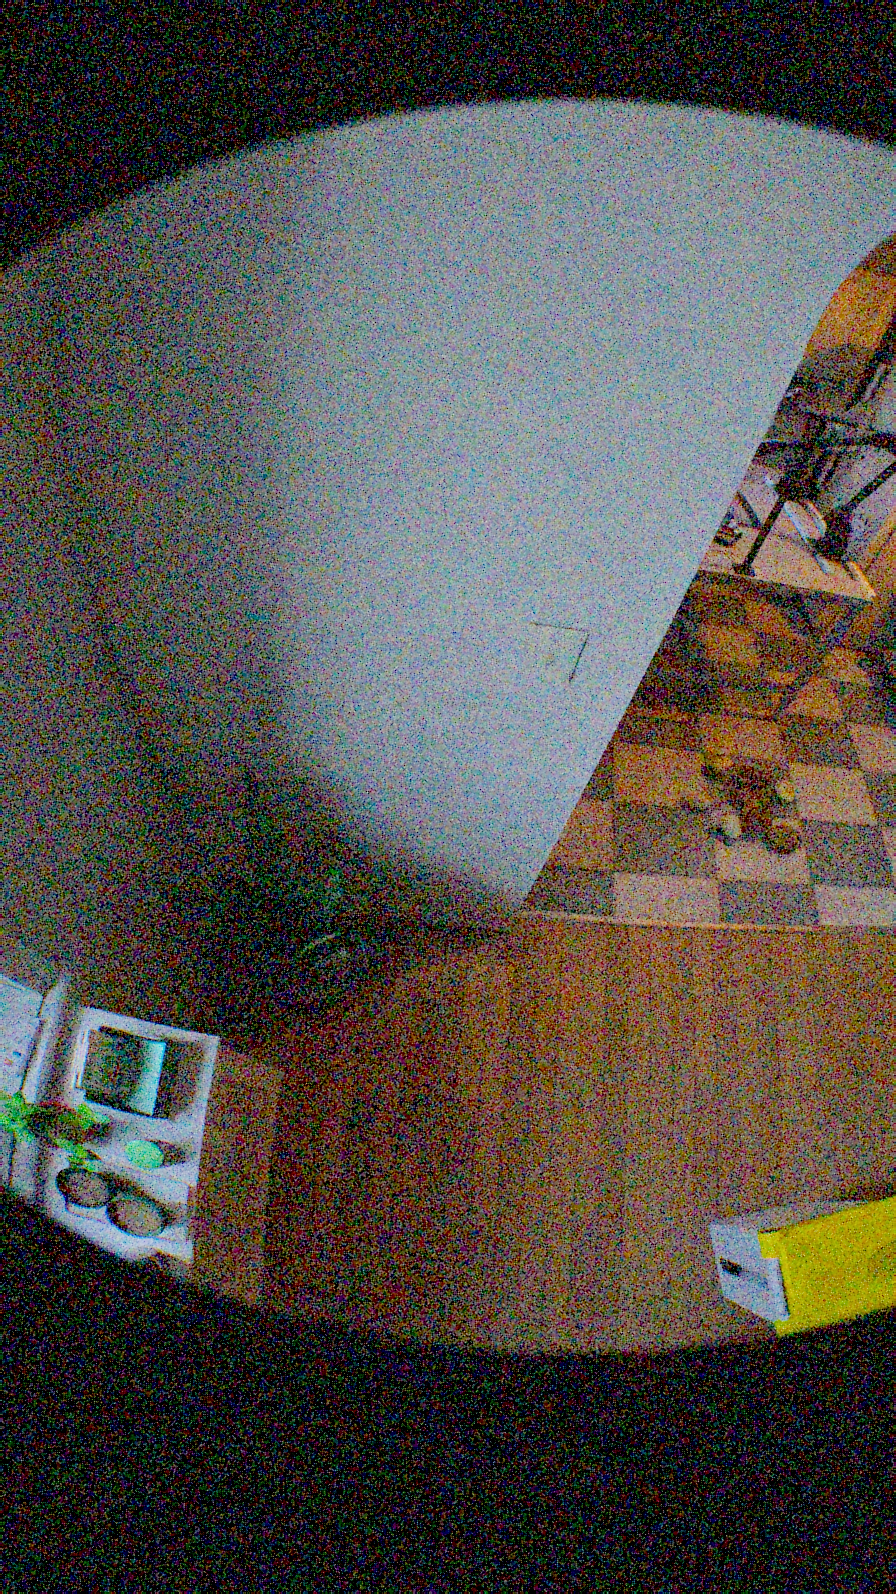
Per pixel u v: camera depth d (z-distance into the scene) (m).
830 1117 1.474
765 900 2.015
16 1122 0.483
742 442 0.620
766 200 0.375
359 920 1.730
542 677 0.928
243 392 0.562
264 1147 1.096
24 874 0.712
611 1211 1.202
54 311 0.428
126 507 0.678
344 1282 0.913
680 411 0.593
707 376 0.556
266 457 0.635
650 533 0.727
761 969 1.827
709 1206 1.234
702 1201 1.246
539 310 0.498
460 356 0.542
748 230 0.408
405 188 0.371
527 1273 1.023
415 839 1.355
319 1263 0.946
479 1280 0.987
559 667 0.910
